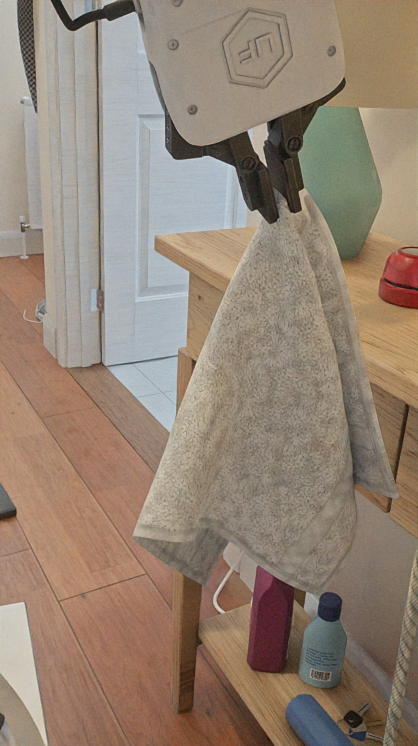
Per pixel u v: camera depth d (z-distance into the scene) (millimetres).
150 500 484
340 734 945
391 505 641
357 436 531
